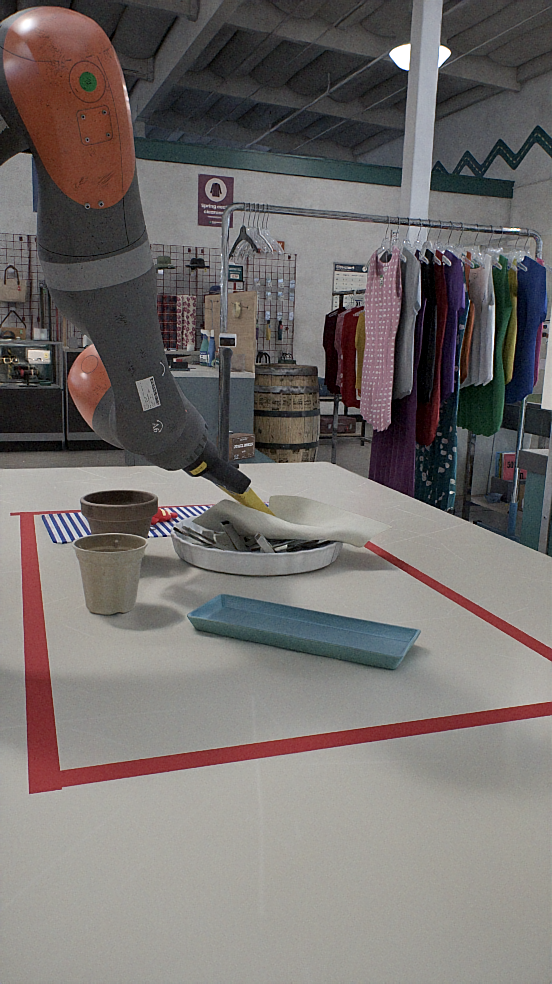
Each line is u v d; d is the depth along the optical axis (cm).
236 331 523.9
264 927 47.4
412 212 454.4
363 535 120.0
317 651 87.1
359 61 1002.7
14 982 42.8
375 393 353.3
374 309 351.3
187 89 1217.0
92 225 89.4
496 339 357.5
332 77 1069.5
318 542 129.0
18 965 44.0
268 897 49.9
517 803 61.0
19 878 50.9
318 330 979.6
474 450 471.8
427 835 56.7
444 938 47.1
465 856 54.6
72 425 703.7
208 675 81.6
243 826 57.0
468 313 347.8
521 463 161.9
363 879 51.9
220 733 70.0
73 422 703.5
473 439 470.0
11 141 88.9
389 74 1049.6
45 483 176.1
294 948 45.9
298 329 970.4
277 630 93.2
